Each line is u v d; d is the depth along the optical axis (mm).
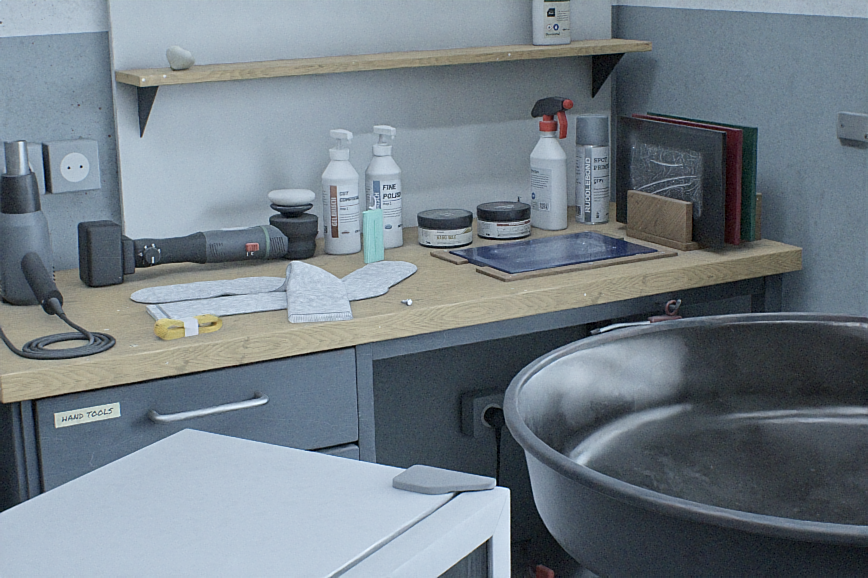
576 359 1001
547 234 2725
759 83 2655
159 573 1403
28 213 2242
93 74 2496
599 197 2795
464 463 3031
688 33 2811
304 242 2544
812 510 984
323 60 2582
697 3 2776
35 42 2438
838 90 2485
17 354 1996
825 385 1070
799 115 2576
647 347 1047
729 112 2738
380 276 2381
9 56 2421
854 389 1065
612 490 749
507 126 2890
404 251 2605
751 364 1072
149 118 2529
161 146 2549
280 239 2521
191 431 1810
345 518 1528
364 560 1424
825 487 1005
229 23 2567
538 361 967
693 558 737
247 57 2596
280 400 2137
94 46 2488
